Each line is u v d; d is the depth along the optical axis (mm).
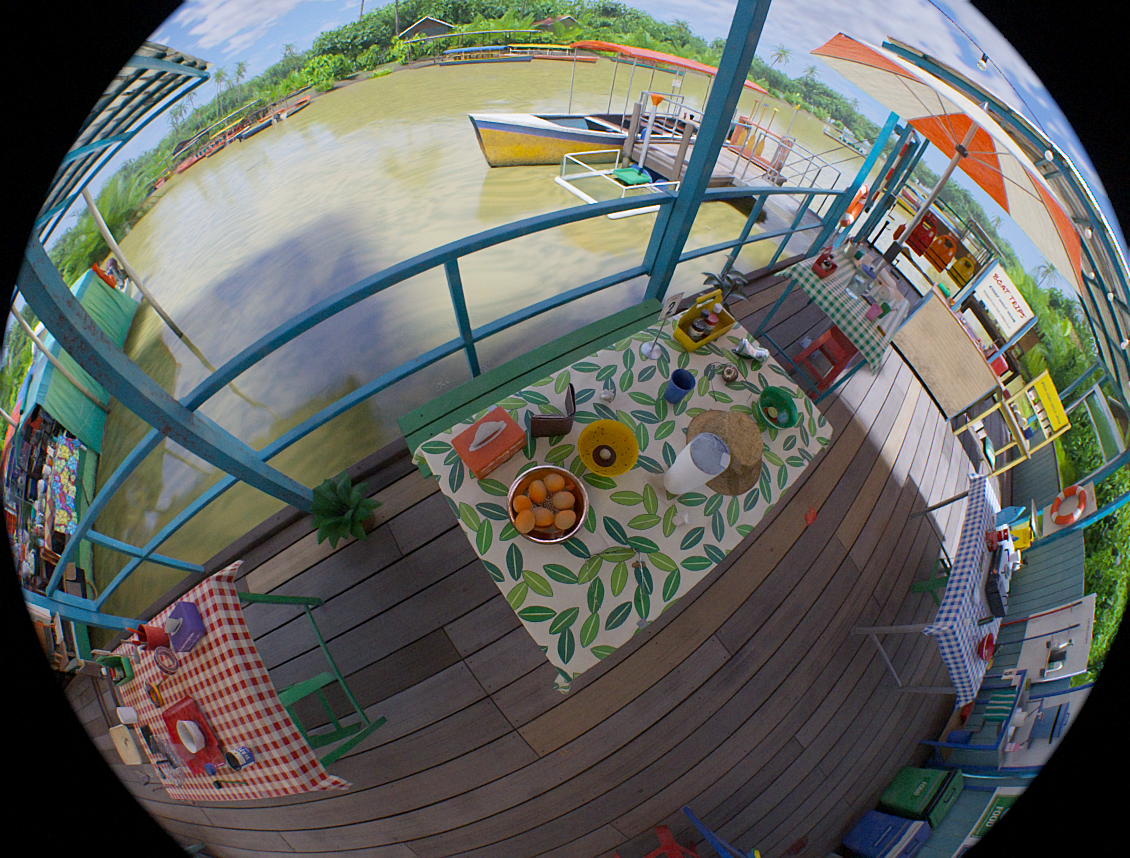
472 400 1285
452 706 1094
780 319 2407
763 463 947
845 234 2943
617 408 978
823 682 1212
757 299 2478
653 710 1166
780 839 683
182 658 399
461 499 812
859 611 1404
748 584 1471
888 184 2646
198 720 306
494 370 1348
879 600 1433
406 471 1558
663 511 853
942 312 1890
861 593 1457
